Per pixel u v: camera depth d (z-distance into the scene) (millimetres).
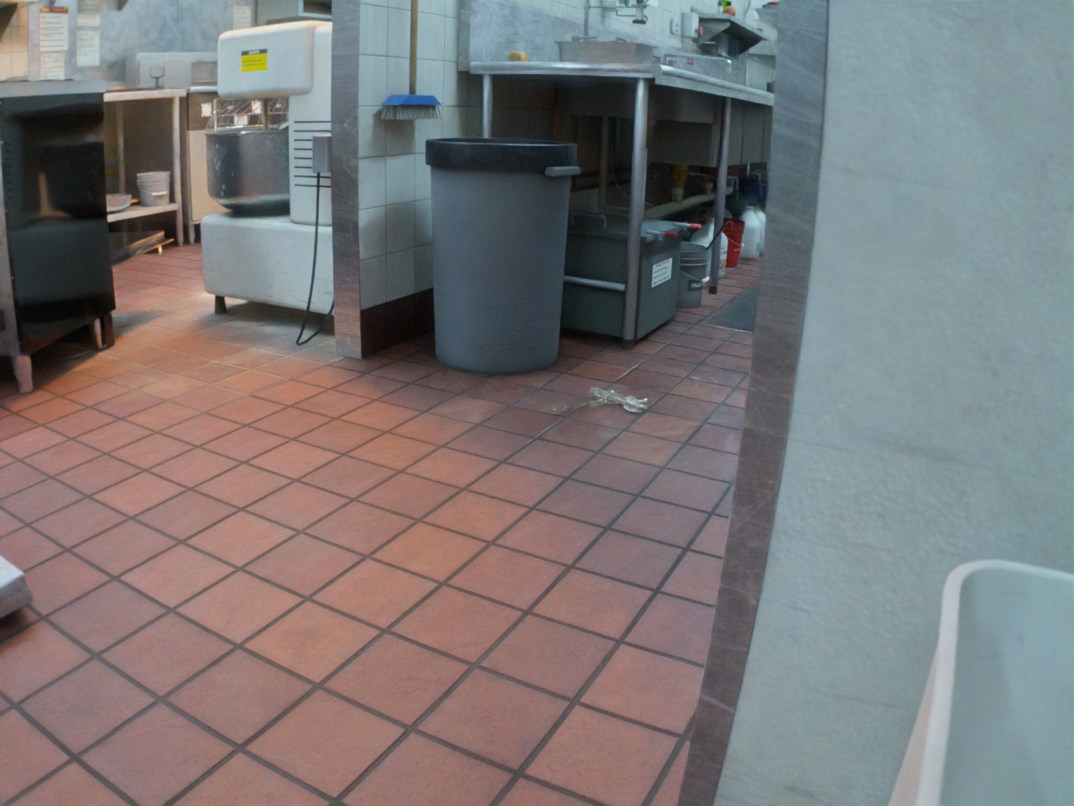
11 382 2192
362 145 2284
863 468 526
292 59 2431
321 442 1883
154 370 2332
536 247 2277
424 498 1642
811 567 565
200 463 1743
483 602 1305
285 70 2457
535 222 2247
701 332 2920
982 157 432
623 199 4129
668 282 2896
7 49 3684
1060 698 365
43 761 867
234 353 2509
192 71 4657
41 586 1237
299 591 1304
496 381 2333
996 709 385
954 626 323
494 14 2655
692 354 2655
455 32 2558
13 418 1929
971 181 440
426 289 2728
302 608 1260
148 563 1344
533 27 2905
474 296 2305
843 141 471
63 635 1124
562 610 1291
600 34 3424
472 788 921
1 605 1097
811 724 601
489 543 1488
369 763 950
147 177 4105
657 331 2906
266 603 1265
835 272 499
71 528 1431
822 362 520
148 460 1742
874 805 593
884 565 537
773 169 495
